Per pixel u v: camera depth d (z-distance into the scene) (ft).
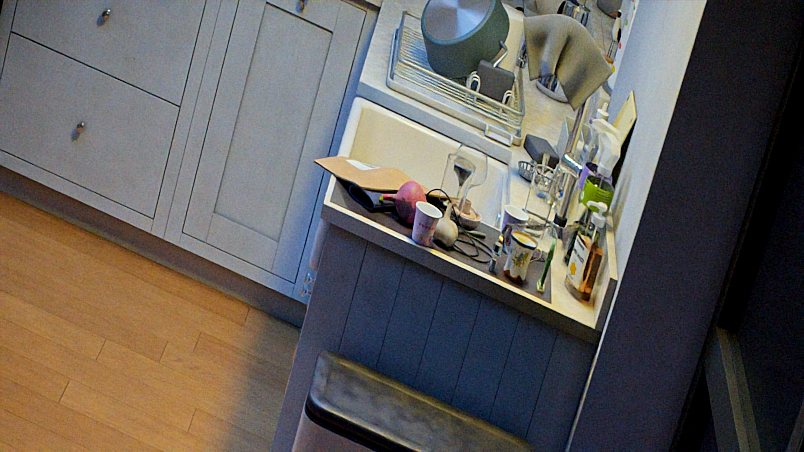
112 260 19.982
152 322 19.195
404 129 16.581
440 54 16.983
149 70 19.605
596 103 17.217
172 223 20.059
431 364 14.279
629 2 18.818
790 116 13.147
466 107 17.101
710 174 13.536
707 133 13.453
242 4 19.336
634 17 16.878
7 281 18.661
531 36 15.462
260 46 19.475
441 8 17.159
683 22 13.942
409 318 14.190
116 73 19.639
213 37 19.456
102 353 18.250
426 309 14.160
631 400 14.068
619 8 19.745
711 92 13.366
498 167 16.601
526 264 14.090
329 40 19.404
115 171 19.942
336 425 13.353
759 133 13.422
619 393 14.059
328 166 14.548
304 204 19.893
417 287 14.117
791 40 13.211
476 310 14.132
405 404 13.925
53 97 19.761
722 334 13.516
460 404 14.351
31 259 19.256
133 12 19.441
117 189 19.997
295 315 20.422
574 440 14.191
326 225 14.956
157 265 20.317
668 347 13.929
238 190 19.930
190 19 19.420
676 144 13.494
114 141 19.850
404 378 14.327
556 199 15.824
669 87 13.827
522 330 14.149
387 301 14.165
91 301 19.035
